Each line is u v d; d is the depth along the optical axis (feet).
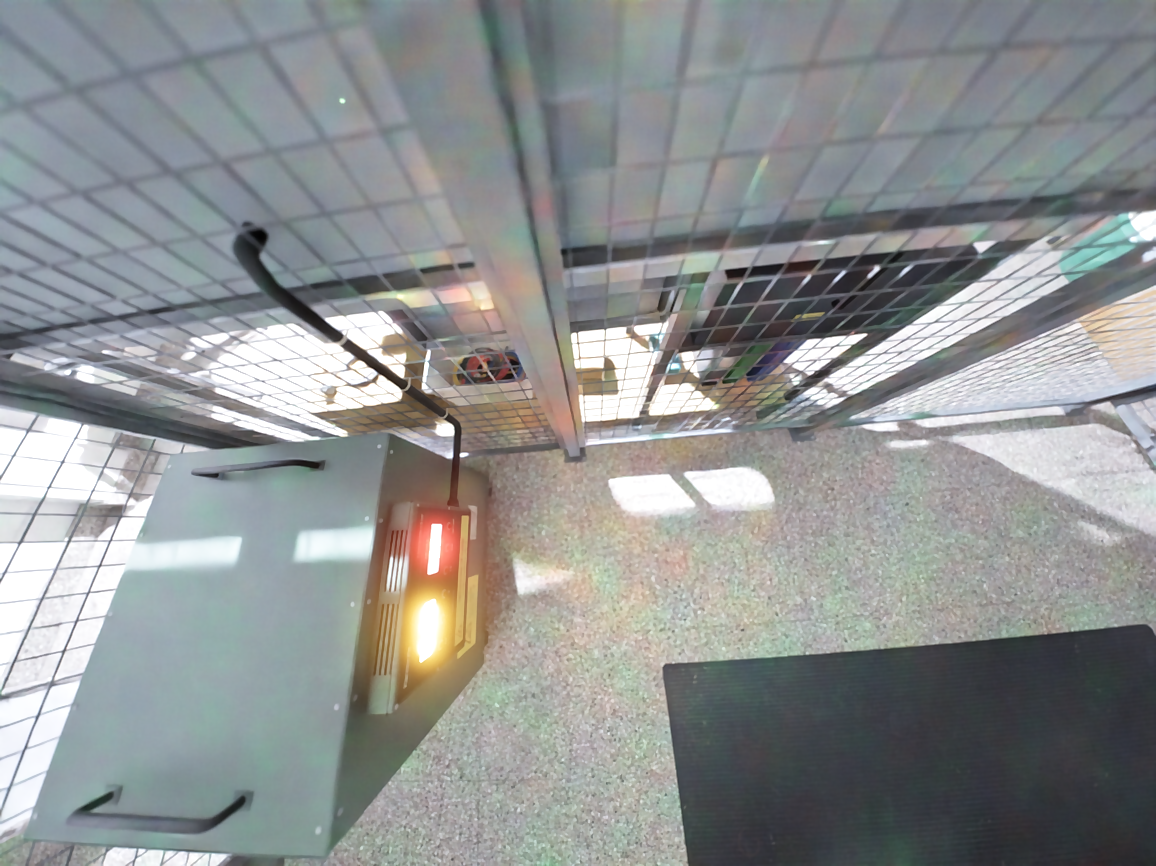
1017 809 2.401
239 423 4.621
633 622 3.207
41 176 0.803
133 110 0.702
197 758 1.344
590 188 0.974
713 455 3.767
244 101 0.711
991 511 3.243
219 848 1.220
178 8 0.569
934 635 2.908
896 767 2.586
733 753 2.738
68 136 0.731
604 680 3.047
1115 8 0.625
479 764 2.893
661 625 3.173
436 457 2.427
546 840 2.652
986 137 0.881
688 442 3.856
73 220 0.922
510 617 3.332
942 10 0.635
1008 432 3.522
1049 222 1.208
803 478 3.567
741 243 1.172
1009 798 2.431
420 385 3.442
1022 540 3.114
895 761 2.601
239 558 1.668
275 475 1.835
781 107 0.798
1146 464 3.241
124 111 0.702
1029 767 2.485
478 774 2.866
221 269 1.146
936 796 2.490
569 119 0.800
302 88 0.700
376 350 3.251
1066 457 3.358
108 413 1.805
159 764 1.347
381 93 0.722
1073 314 1.511
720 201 1.042
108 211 0.813
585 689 3.035
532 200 0.854
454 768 2.899
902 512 3.332
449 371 3.513
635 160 0.905
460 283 1.160
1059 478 3.288
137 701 1.451
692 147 0.880
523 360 1.670
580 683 3.057
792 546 3.320
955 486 3.371
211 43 0.618
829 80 0.748
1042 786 2.432
